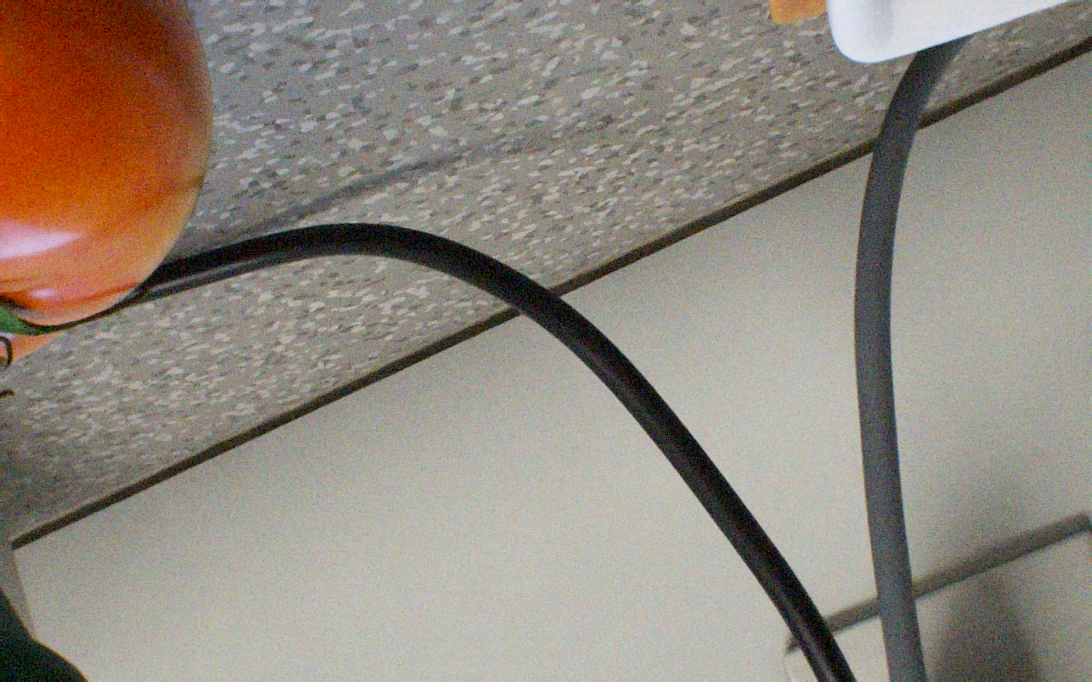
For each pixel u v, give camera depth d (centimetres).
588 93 46.4
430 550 57.6
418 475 58.0
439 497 57.7
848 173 54.8
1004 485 52.5
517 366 57.4
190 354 52.8
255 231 47.5
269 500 59.5
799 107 50.6
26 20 28.2
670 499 55.4
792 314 54.9
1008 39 50.7
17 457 55.5
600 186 51.2
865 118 52.5
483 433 57.5
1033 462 52.3
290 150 44.5
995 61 51.7
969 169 53.7
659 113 48.5
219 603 59.7
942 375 53.3
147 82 29.3
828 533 53.9
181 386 54.6
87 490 59.5
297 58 41.0
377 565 58.1
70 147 28.6
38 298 30.9
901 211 54.2
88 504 62.0
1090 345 52.1
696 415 55.5
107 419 55.1
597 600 55.8
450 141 46.5
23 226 28.8
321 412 59.2
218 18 38.8
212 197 45.3
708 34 45.6
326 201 47.3
